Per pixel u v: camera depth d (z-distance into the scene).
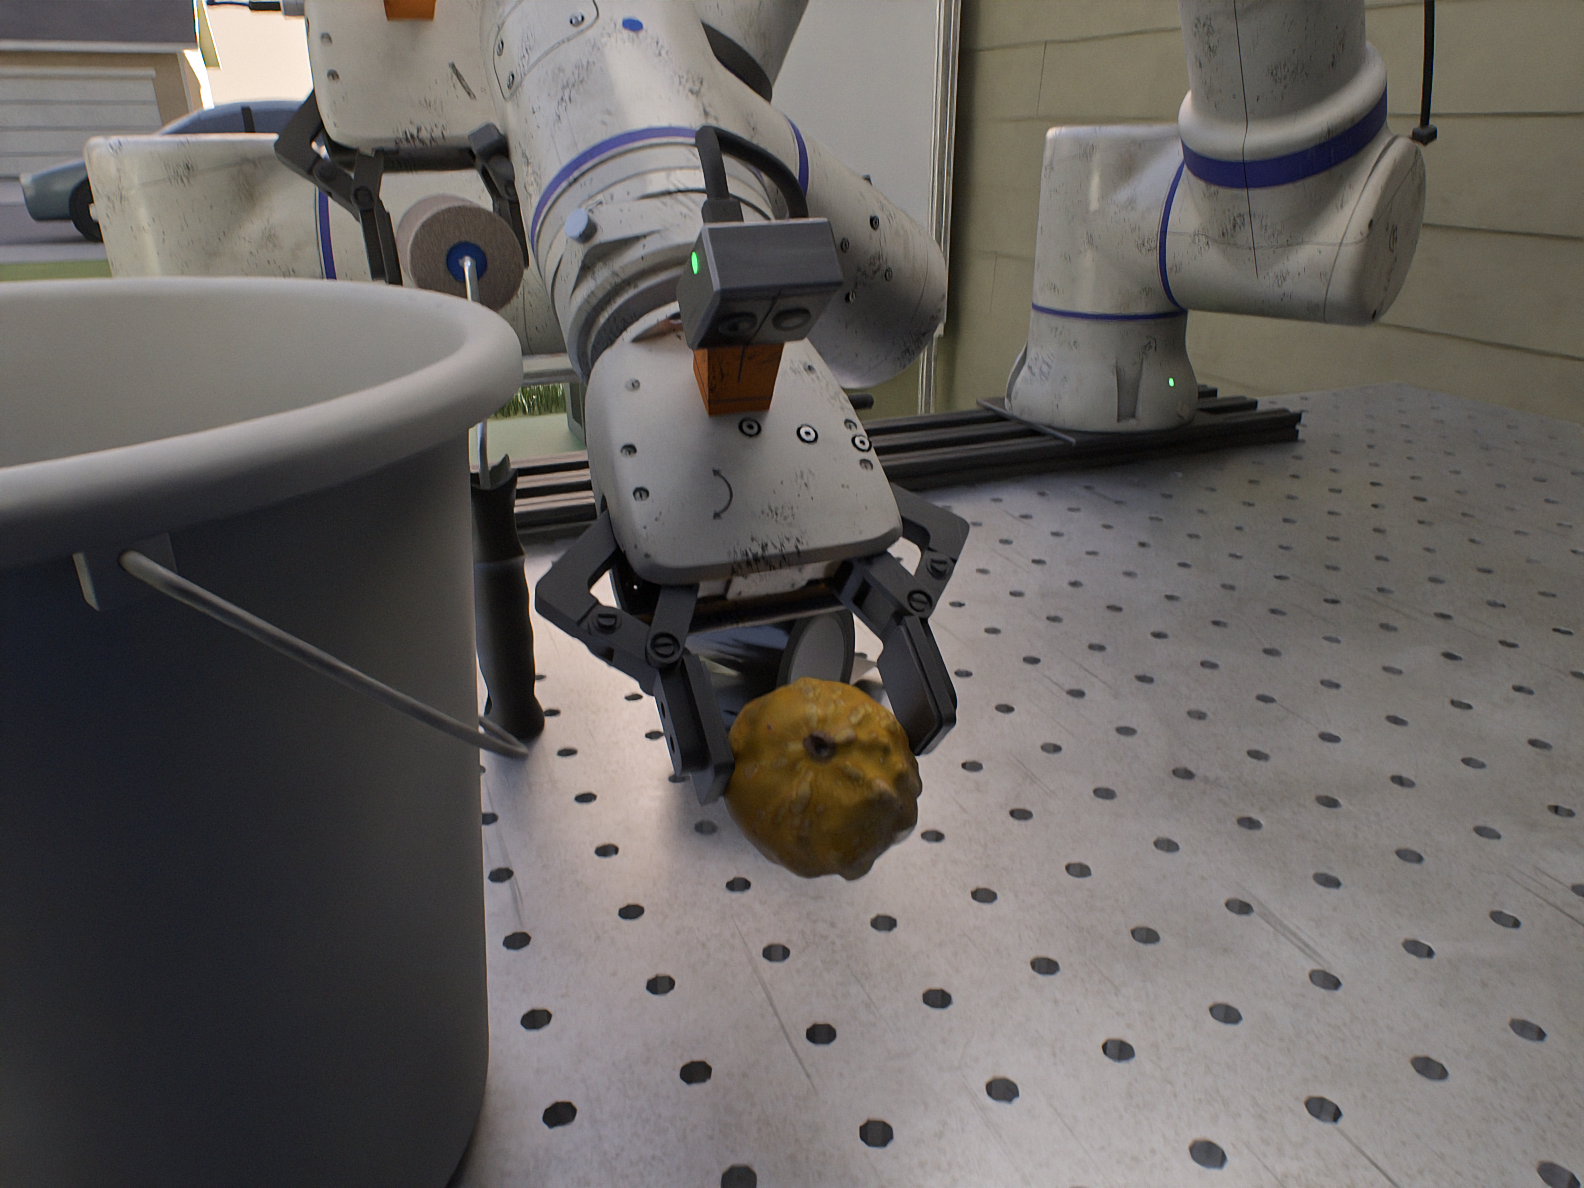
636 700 0.705
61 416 0.416
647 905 0.513
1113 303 1.095
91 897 0.231
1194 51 0.888
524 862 0.543
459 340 0.337
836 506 0.387
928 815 0.576
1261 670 0.723
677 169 0.415
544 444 3.719
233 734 0.241
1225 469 1.132
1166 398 1.122
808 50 3.385
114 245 0.800
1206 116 0.923
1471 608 0.810
